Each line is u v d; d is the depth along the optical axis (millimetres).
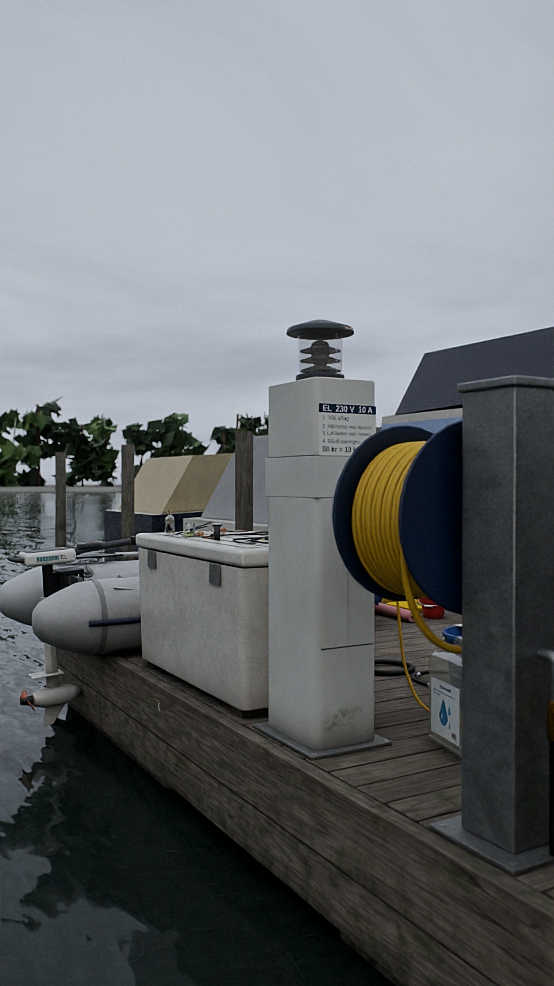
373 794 2072
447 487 1862
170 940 2223
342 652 2399
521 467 1709
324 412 2359
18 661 5649
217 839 2848
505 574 1724
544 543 1745
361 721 2434
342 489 2034
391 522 1888
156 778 3415
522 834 1721
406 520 1805
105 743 3888
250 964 2112
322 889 2170
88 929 2277
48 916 2345
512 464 1705
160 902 2423
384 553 1941
